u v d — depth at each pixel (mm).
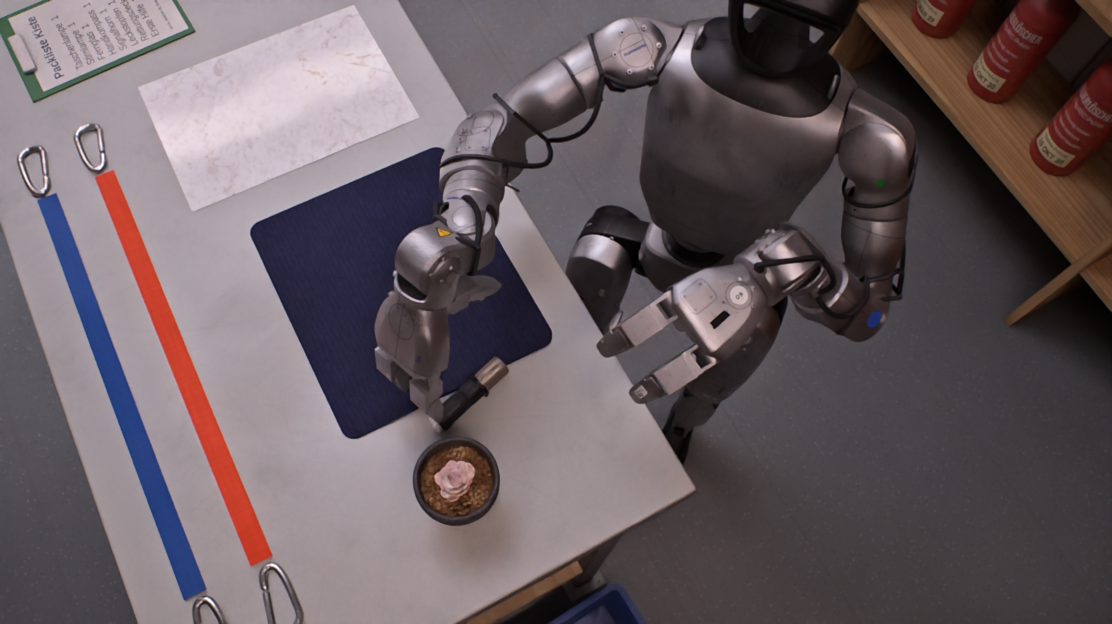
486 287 953
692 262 1239
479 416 1044
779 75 857
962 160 2253
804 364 2012
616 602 1656
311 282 1102
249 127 1194
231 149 1179
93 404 1033
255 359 1063
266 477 1007
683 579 1813
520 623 1767
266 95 1216
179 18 1262
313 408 1041
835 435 1947
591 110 2273
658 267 1262
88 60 1228
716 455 1920
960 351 2039
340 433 1030
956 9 1935
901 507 1888
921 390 1997
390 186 1161
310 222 1136
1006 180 1884
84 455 1009
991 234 2168
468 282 935
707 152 968
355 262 1115
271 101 1213
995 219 2186
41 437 1883
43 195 1143
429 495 935
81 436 1018
